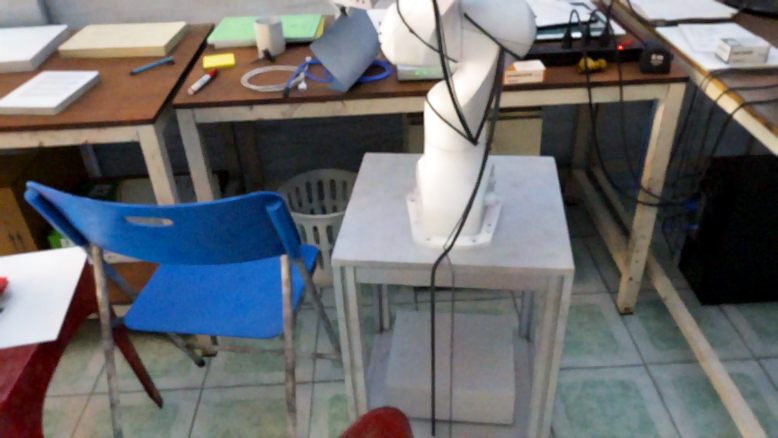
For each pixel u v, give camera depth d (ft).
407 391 4.527
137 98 4.928
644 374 5.574
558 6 6.165
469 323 5.014
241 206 3.362
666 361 5.687
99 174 7.666
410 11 3.245
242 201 3.327
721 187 5.802
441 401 4.542
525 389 4.865
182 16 6.714
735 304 6.262
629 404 5.313
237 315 4.292
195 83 5.139
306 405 5.446
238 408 5.450
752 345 5.803
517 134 5.571
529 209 3.962
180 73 5.343
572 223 7.529
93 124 4.610
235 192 7.110
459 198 3.639
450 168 3.698
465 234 3.675
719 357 5.700
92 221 3.611
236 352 6.003
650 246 7.096
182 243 3.636
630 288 6.007
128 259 6.019
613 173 7.954
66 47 5.754
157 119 4.735
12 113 4.769
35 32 6.143
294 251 3.722
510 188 4.178
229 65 5.402
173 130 7.437
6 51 5.696
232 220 3.455
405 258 3.599
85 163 7.493
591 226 7.462
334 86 4.943
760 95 4.337
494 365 4.639
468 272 3.572
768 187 5.502
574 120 7.323
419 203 4.006
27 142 4.689
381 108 4.913
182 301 4.440
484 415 4.568
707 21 5.690
